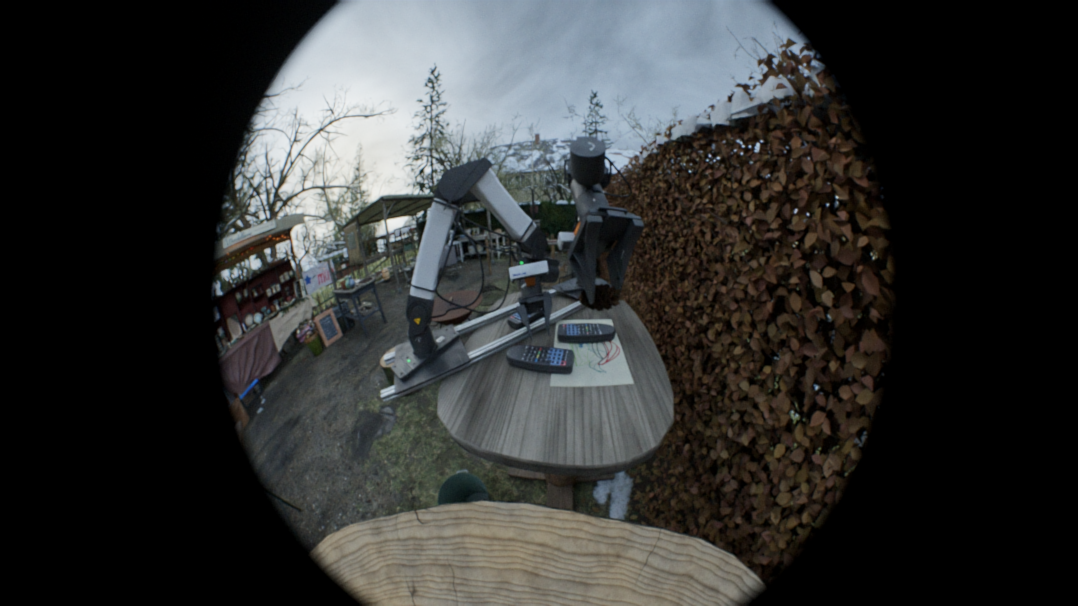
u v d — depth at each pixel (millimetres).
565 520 126
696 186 630
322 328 1594
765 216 262
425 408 1240
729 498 214
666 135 671
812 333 129
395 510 464
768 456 160
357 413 965
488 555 84
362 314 2040
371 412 1036
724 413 364
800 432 101
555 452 238
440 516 110
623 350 449
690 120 464
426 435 1022
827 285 168
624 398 321
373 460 686
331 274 2261
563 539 107
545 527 119
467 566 67
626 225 259
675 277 909
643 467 851
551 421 290
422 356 367
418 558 55
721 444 322
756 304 319
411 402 1261
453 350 419
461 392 338
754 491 144
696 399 534
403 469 731
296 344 1398
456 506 127
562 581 64
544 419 294
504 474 873
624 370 386
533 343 492
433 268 350
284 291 1142
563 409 312
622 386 348
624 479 805
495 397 334
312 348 1305
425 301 348
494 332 540
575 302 703
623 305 665
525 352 424
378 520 70
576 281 767
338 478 405
